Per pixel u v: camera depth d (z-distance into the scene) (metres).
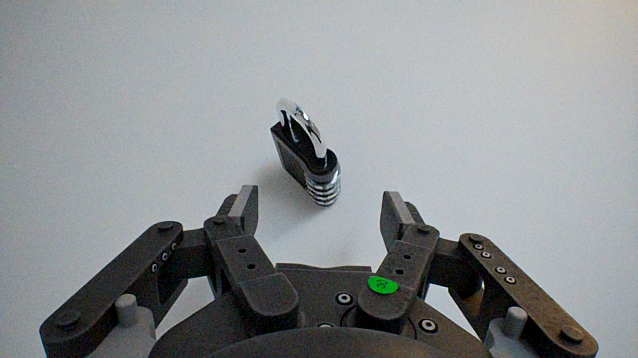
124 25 0.325
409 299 0.091
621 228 0.238
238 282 0.098
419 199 0.251
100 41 0.318
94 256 0.244
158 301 0.119
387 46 0.303
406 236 0.136
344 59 0.300
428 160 0.262
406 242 0.123
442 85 0.286
